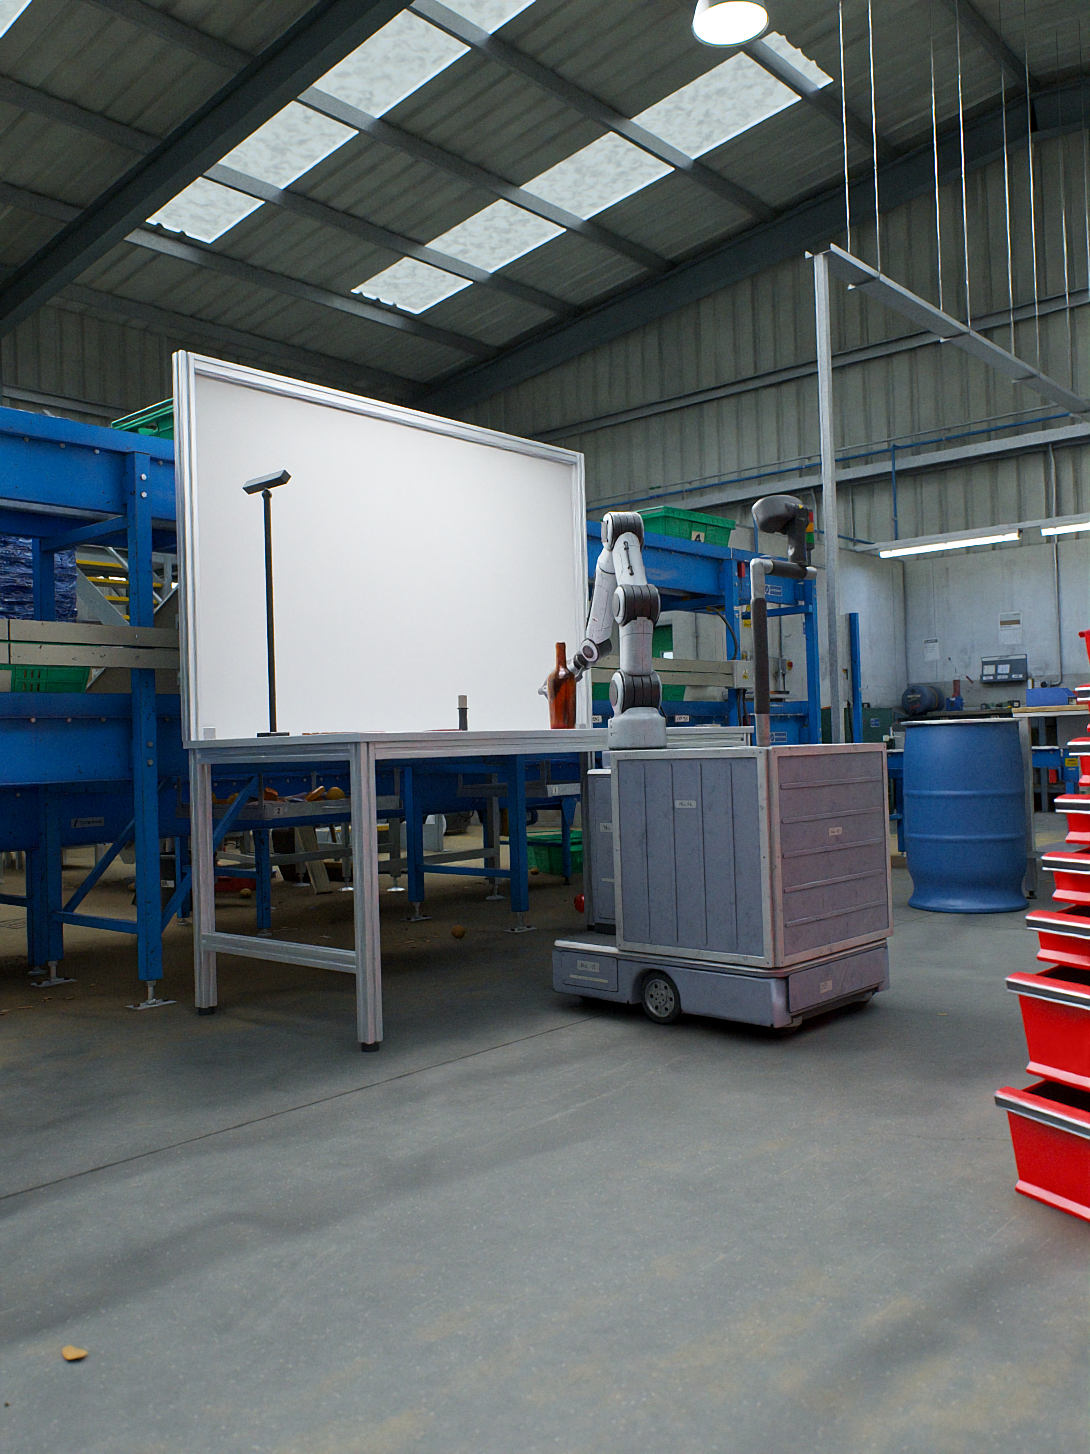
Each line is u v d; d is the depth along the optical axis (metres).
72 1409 1.286
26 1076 2.657
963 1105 2.239
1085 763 1.884
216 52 8.982
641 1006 3.168
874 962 3.011
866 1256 1.603
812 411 12.435
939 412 11.561
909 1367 1.318
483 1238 1.701
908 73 10.468
